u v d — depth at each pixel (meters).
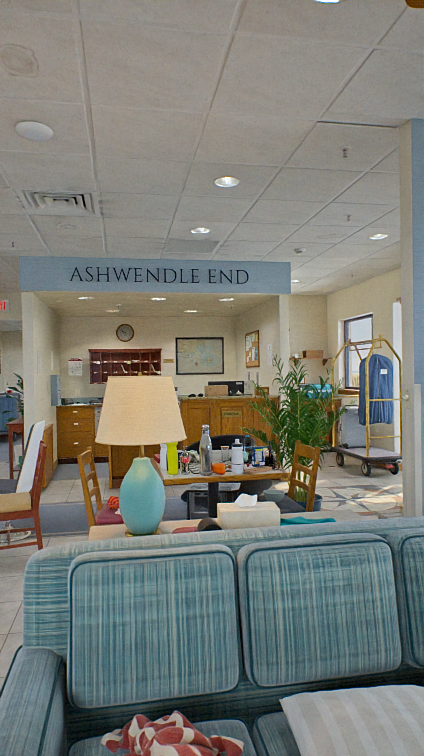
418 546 1.528
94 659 1.312
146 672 1.322
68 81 2.317
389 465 6.347
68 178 3.455
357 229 4.814
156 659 1.330
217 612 1.383
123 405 1.707
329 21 1.947
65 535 4.293
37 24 1.938
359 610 1.444
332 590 1.439
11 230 4.660
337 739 1.095
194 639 1.356
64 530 4.432
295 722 1.212
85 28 1.964
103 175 3.412
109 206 4.043
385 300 7.006
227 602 1.400
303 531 1.618
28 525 4.598
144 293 5.988
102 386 8.322
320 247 5.488
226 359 8.676
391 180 3.585
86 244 5.205
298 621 1.406
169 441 1.720
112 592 1.350
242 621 1.452
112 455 6.283
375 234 4.985
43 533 4.357
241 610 1.457
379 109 2.609
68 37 2.015
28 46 2.066
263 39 2.046
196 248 5.467
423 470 2.741
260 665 1.390
